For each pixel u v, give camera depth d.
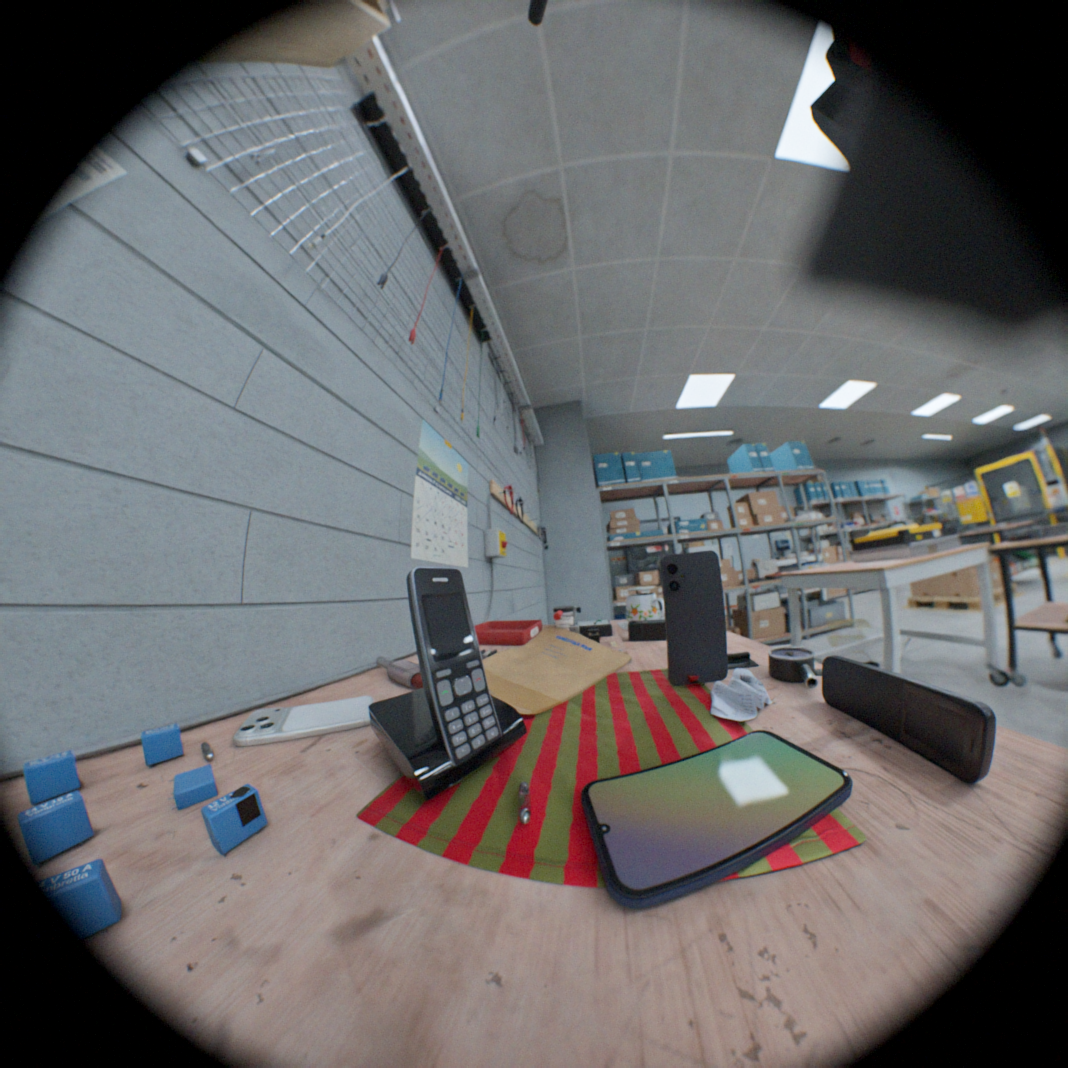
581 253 1.029
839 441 2.788
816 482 3.164
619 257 1.037
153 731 0.065
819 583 0.922
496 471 1.234
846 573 0.749
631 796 0.102
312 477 0.313
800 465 1.990
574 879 0.064
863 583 0.655
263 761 0.111
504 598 1.182
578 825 0.096
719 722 0.163
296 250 0.196
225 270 0.117
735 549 3.847
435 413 0.699
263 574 0.230
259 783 0.090
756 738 0.120
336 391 0.346
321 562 0.324
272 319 0.203
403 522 0.540
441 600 0.177
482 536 1.004
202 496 0.160
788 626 1.851
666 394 2.396
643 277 1.156
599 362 1.995
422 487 0.621
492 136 0.410
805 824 0.052
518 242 0.954
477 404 1.059
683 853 0.061
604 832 0.081
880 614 1.606
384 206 0.343
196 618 0.145
